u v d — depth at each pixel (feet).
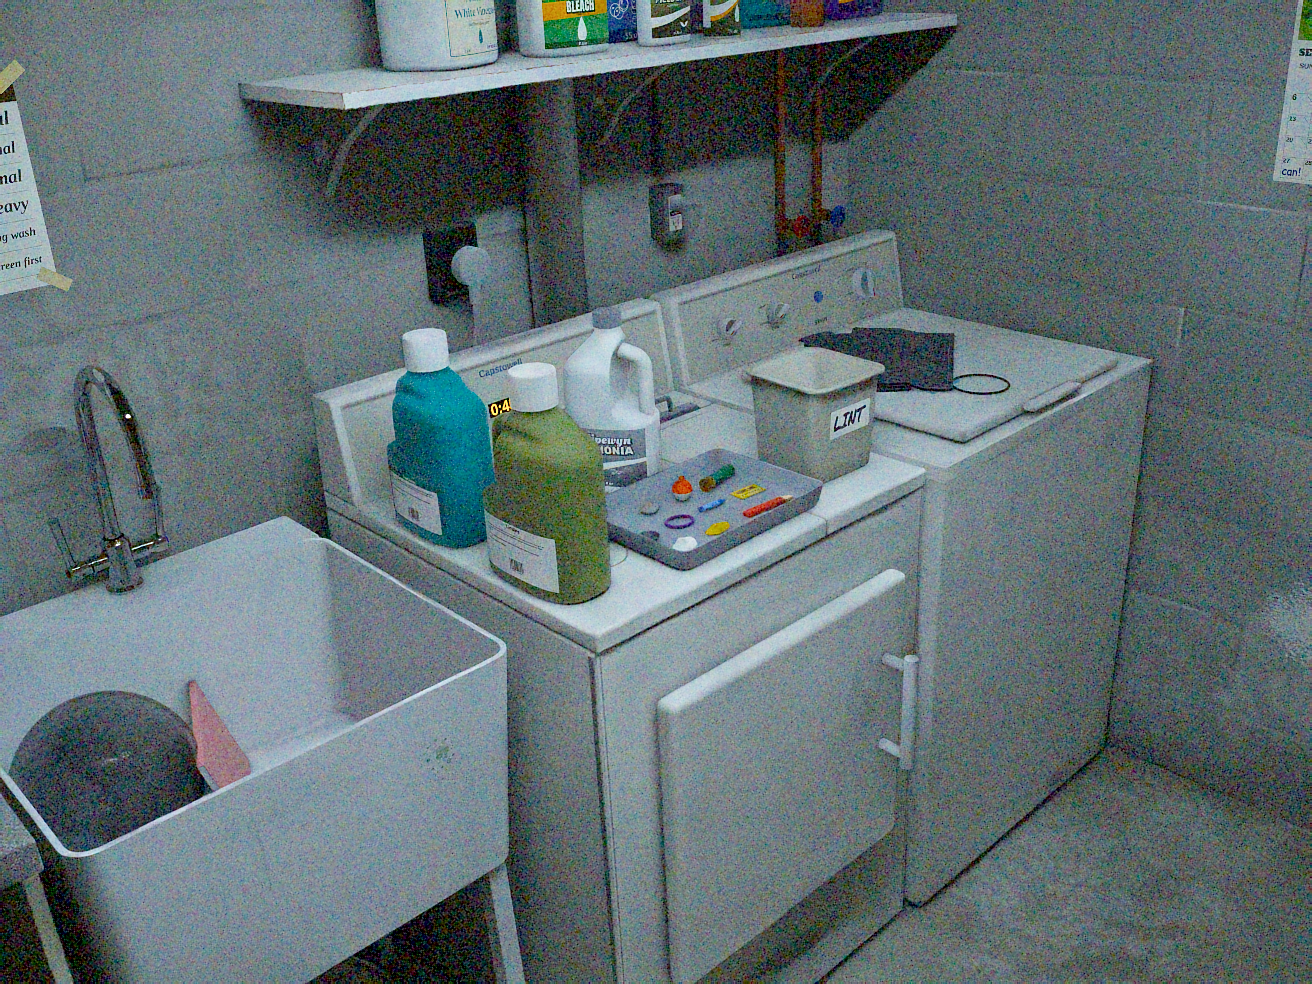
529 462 5.057
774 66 8.304
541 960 6.342
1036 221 8.222
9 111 5.272
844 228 9.379
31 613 5.787
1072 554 7.737
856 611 6.085
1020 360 7.637
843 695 6.212
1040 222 8.203
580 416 6.153
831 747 6.268
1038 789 8.364
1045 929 7.477
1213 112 7.172
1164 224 7.590
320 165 6.343
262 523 6.594
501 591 5.468
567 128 6.939
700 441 6.875
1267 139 6.994
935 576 6.692
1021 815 8.287
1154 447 8.105
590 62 6.125
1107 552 8.092
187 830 4.436
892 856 7.321
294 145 6.217
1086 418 7.370
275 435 6.582
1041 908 7.638
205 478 6.372
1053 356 7.678
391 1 5.884
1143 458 8.188
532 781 5.807
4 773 4.642
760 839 6.049
